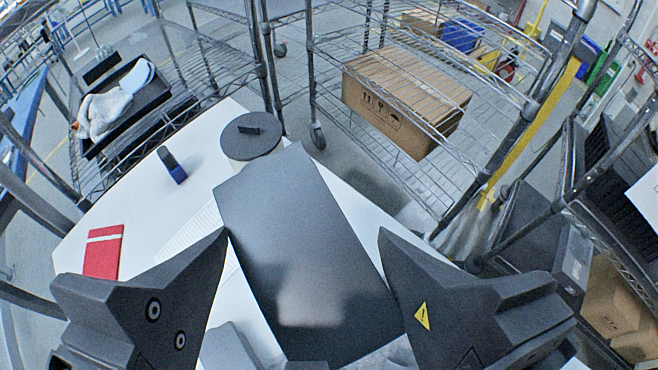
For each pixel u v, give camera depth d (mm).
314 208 120
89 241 281
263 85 662
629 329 373
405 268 97
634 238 335
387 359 209
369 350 94
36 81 456
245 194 125
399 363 212
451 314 68
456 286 67
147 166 370
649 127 747
